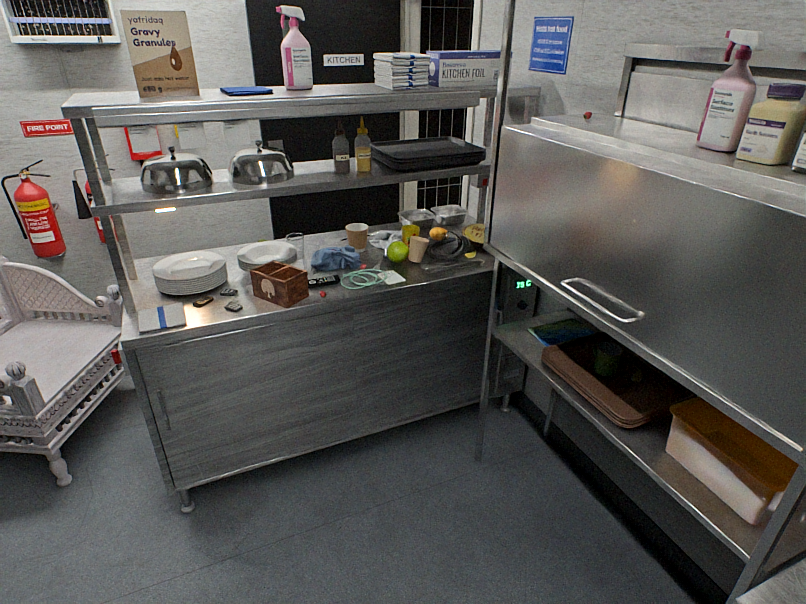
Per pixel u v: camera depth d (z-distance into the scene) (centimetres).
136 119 153.2
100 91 281.5
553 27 199.5
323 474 232.3
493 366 248.6
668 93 157.6
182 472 200.1
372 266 218.1
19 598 181.2
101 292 328.7
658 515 197.0
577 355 184.7
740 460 145.5
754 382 102.9
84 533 204.4
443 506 217.4
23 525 207.4
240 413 198.8
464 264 216.7
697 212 107.4
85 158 154.8
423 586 186.4
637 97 168.2
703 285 109.3
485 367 214.8
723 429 156.7
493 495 222.7
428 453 244.2
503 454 244.1
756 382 102.5
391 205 374.3
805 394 94.3
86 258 316.2
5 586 185.0
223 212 337.5
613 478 216.9
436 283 207.4
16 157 279.4
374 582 187.6
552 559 196.3
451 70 198.6
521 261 169.3
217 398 191.6
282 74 303.3
